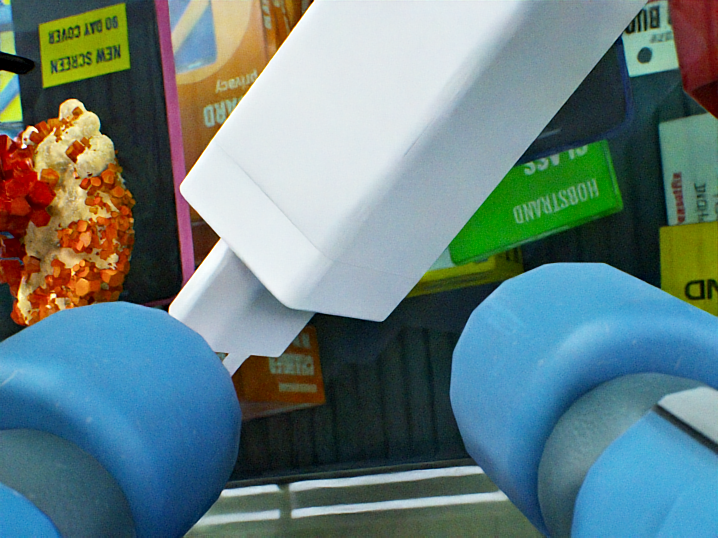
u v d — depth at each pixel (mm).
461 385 124
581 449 104
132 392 114
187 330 128
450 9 206
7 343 118
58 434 110
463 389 124
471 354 123
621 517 93
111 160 273
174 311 230
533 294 120
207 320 229
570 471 104
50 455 106
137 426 112
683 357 112
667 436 95
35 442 107
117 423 111
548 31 211
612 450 98
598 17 219
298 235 217
